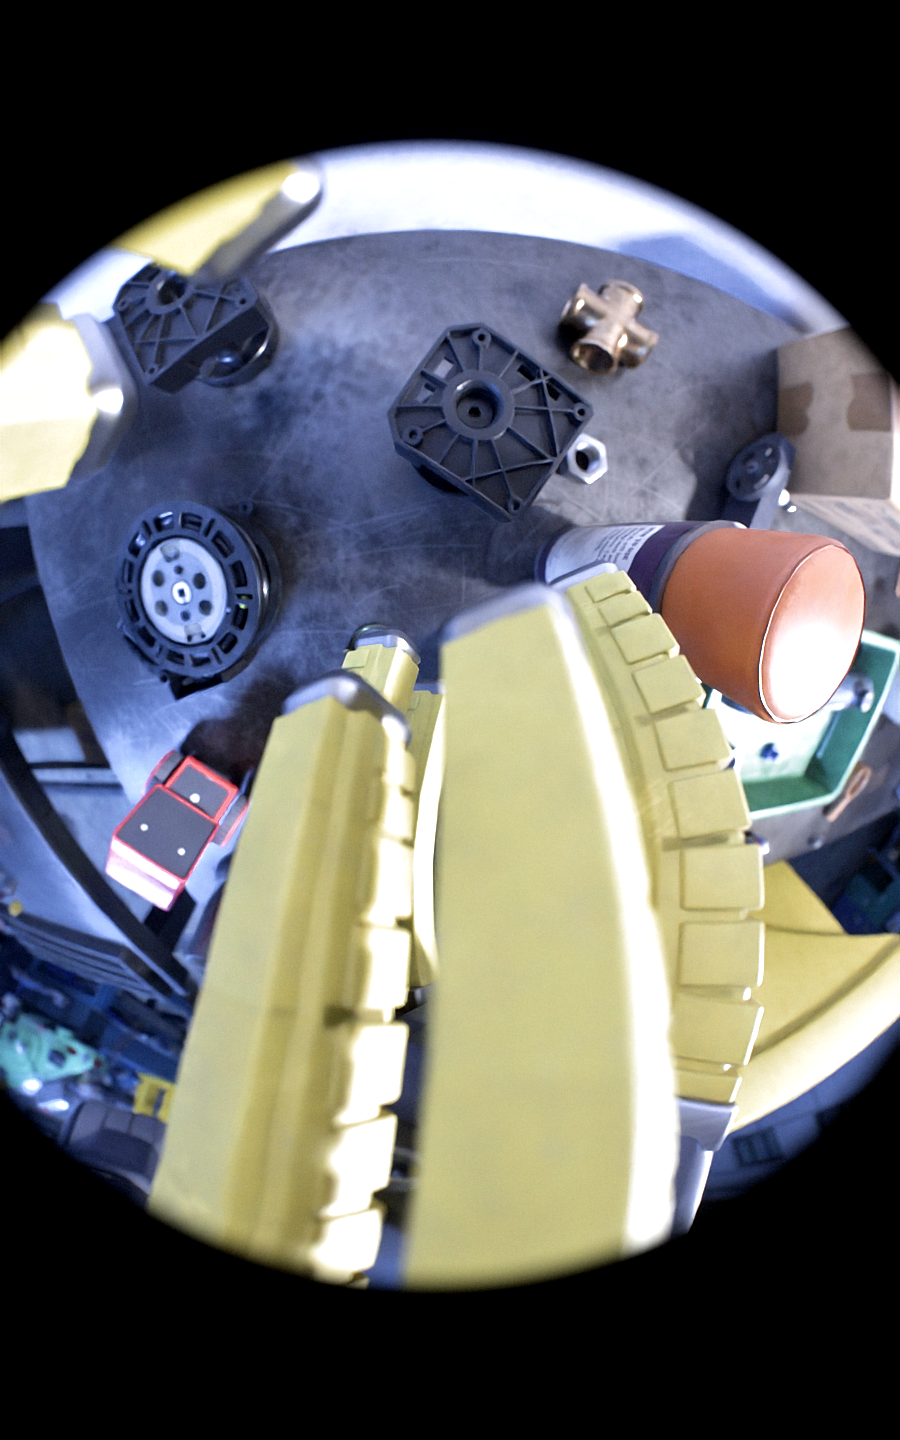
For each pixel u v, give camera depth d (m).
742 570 0.076
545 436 0.141
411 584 0.250
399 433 0.139
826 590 0.063
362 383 0.182
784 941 0.542
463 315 0.160
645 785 0.053
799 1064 0.321
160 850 0.215
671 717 0.054
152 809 0.231
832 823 0.441
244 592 0.198
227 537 0.185
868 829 2.128
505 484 0.151
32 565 0.401
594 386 0.183
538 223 0.133
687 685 0.055
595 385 0.183
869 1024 0.260
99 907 0.472
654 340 0.140
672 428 0.193
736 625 0.078
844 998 0.344
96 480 0.188
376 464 0.209
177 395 0.170
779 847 0.446
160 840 0.220
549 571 0.217
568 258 0.132
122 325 0.088
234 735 0.303
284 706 0.052
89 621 0.242
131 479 0.194
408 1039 0.055
